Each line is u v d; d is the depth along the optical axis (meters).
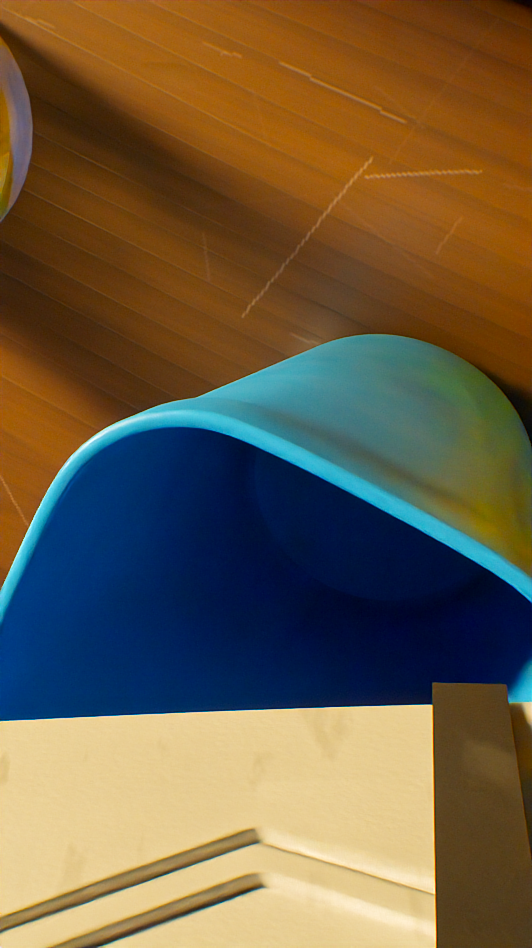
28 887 0.093
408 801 0.099
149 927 0.090
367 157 0.236
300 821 0.098
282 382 0.182
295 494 0.256
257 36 0.236
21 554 0.166
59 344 0.264
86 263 0.258
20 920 0.092
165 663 0.219
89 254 0.257
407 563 0.254
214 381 0.257
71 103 0.249
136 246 0.254
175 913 0.091
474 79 0.228
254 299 0.250
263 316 0.250
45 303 0.263
